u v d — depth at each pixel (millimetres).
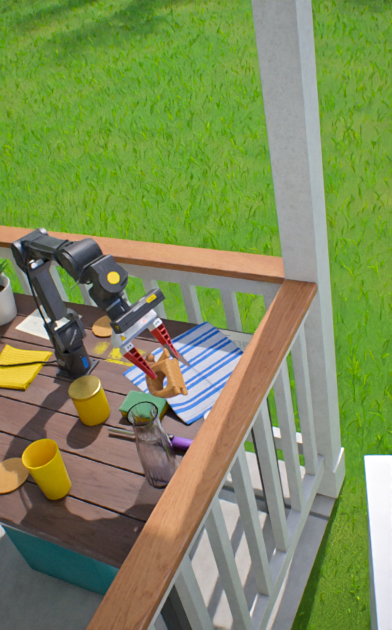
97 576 1895
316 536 2012
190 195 3925
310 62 1286
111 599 1014
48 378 1745
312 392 1826
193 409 1548
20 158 4964
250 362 1382
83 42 7460
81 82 6250
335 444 1985
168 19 7372
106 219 3863
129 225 3736
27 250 1427
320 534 2015
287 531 1735
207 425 1264
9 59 7385
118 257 1835
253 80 5323
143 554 1066
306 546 1992
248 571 1963
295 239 1510
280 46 1234
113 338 1260
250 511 1436
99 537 1318
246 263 1682
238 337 1730
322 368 1746
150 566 1047
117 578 1041
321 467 1972
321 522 2047
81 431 1565
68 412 1626
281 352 1390
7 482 1474
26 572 2107
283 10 1188
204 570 1993
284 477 2208
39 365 1785
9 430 1615
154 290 1255
